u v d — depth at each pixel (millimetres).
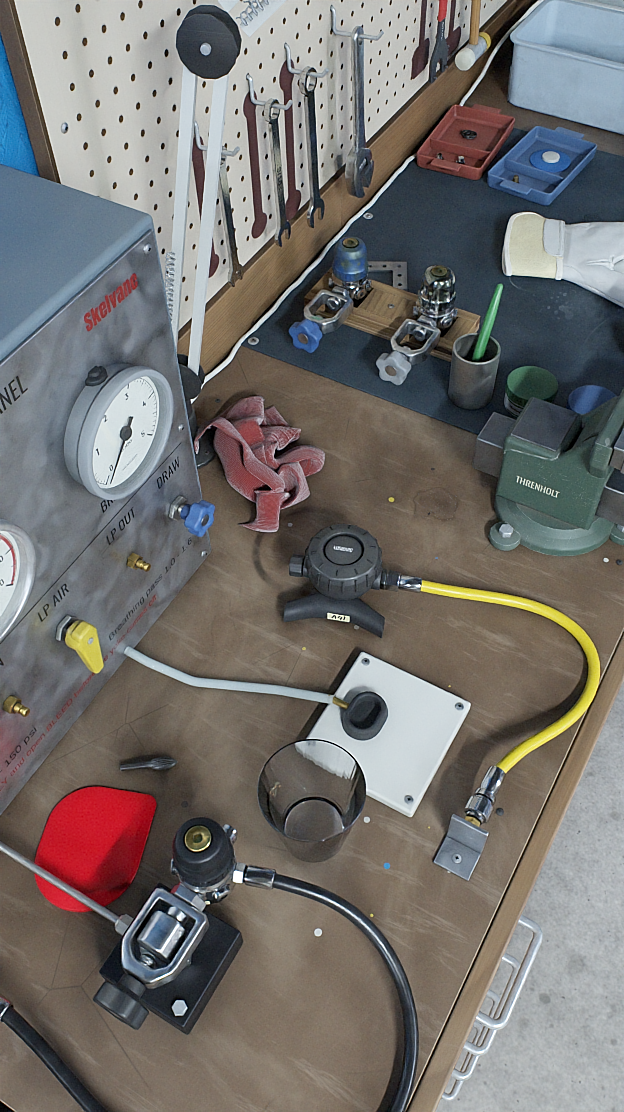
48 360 637
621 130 1465
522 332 1195
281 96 1057
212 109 753
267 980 745
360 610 924
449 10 1357
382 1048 714
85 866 798
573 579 969
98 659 810
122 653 903
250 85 989
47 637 774
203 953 729
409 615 947
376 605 955
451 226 1333
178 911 703
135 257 676
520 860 799
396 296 1210
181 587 960
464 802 829
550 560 984
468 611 948
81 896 767
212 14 705
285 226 1110
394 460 1073
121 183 876
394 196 1380
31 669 772
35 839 817
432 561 987
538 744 836
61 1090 702
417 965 749
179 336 1079
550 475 942
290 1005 733
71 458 692
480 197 1374
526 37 1495
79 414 679
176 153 931
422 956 753
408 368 1101
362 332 1202
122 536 816
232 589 971
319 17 1066
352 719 866
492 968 747
